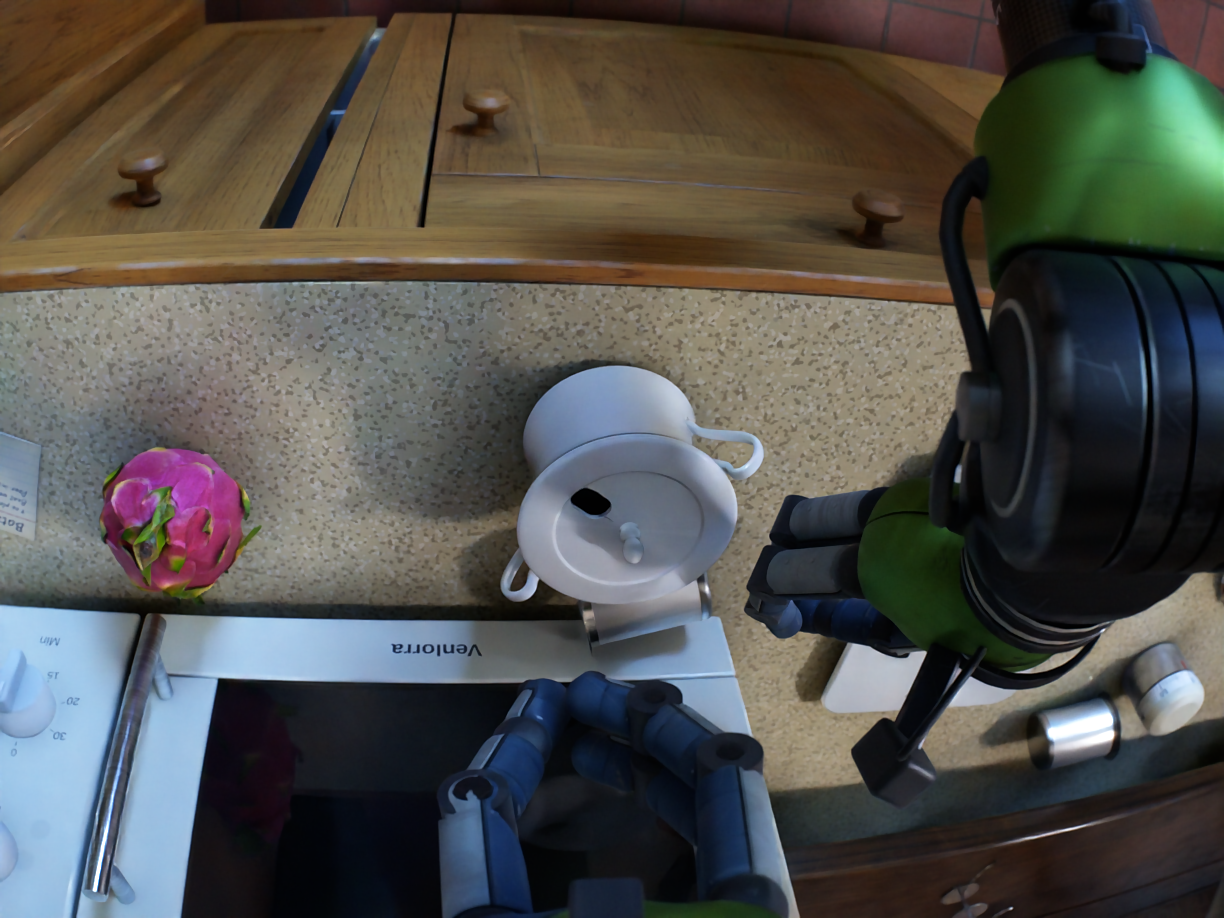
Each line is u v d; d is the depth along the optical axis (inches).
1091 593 8.90
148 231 19.52
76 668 18.58
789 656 24.44
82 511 19.01
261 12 44.23
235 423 18.16
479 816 9.25
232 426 18.20
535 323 17.64
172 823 15.99
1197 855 31.42
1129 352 6.30
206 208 20.65
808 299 17.95
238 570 20.54
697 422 19.45
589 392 17.67
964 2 47.64
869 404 19.66
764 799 8.85
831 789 29.11
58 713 17.51
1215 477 6.20
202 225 19.85
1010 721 28.29
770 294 17.80
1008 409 7.29
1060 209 7.22
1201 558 6.76
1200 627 27.06
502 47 35.72
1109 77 6.99
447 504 20.03
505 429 19.03
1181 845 29.99
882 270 18.18
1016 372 7.11
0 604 20.45
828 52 42.36
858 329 18.48
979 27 48.64
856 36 48.75
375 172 22.98
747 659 24.29
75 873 14.64
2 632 18.97
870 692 24.80
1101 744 26.53
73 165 23.04
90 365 16.88
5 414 17.23
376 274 16.62
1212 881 34.74
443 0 45.41
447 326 17.46
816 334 18.46
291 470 19.03
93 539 19.52
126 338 16.66
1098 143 6.98
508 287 17.12
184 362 17.17
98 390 17.25
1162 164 6.82
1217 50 49.54
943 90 39.20
